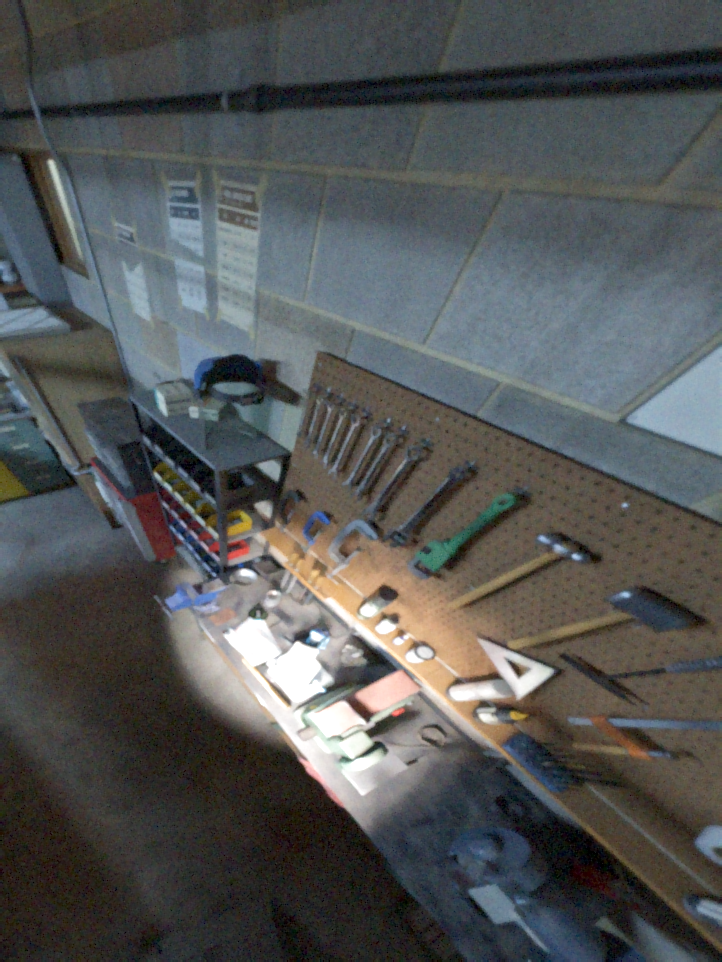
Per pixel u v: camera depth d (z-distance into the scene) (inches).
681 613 18.85
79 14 30.67
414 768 45.12
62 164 45.75
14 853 65.06
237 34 21.69
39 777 72.82
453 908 36.90
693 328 14.46
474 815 42.07
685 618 18.63
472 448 23.80
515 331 19.09
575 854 39.91
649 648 22.02
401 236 20.81
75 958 56.89
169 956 53.03
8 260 81.16
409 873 38.61
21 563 109.02
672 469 17.26
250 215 28.24
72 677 86.38
